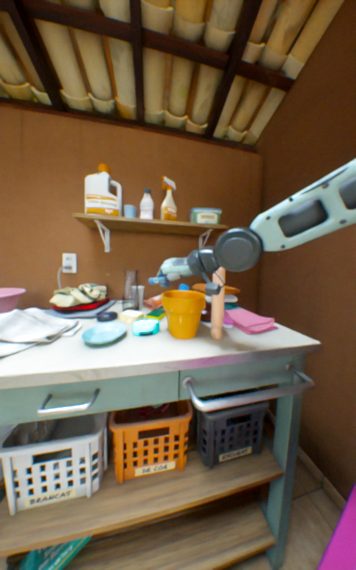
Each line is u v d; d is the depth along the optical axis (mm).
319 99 614
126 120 879
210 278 915
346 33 509
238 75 705
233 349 321
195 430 470
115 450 366
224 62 664
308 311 669
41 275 736
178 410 555
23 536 278
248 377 353
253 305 985
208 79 731
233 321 446
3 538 274
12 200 697
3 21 543
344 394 529
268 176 910
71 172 741
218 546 392
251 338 374
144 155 806
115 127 771
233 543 396
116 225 699
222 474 384
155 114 861
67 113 777
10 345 293
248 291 973
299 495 558
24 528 288
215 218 737
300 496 556
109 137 767
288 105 763
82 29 565
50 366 252
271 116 880
